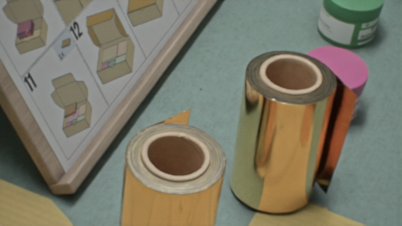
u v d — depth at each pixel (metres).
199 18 1.118
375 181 0.996
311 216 0.950
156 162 0.838
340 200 0.972
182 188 0.787
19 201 0.924
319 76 0.897
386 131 1.049
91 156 0.947
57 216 0.916
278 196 0.930
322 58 1.038
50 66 0.930
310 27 1.160
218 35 1.131
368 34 1.134
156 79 1.042
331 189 0.981
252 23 1.153
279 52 0.924
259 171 0.918
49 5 0.938
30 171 0.955
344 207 0.966
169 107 1.039
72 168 0.936
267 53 0.922
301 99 0.874
